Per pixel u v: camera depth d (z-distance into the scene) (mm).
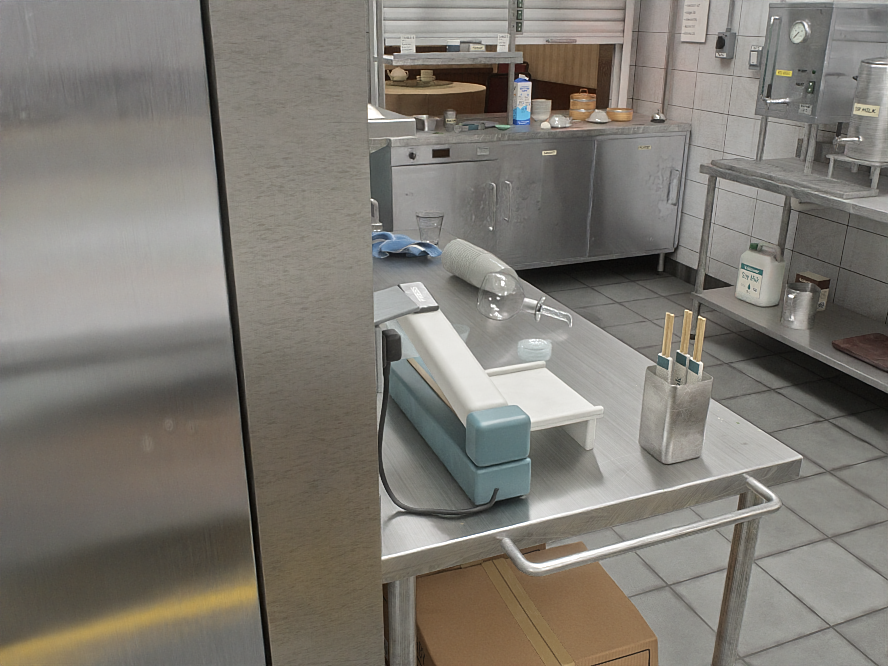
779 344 3949
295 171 683
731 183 4393
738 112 4271
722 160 3666
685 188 4759
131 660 788
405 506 1077
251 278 701
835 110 3353
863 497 2697
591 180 4509
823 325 3522
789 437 3080
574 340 1646
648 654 1400
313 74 661
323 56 659
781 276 3711
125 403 697
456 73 8331
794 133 3937
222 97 641
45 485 696
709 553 2415
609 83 5030
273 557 808
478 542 1034
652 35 4850
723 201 4472
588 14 4728
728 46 4212
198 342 703
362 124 691
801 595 2240
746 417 3232
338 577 846
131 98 617
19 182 608
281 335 730
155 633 787
